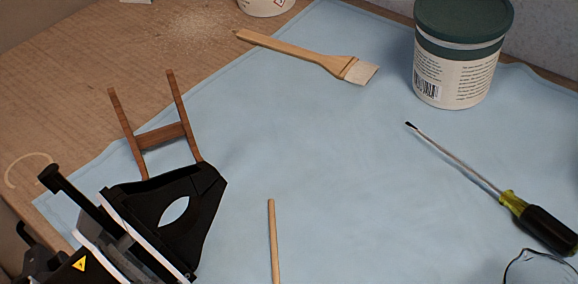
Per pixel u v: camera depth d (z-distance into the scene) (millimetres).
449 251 576
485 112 713
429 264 567
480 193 625
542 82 747
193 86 796
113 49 873
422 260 571
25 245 1130
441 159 665
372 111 731
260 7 890
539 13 728
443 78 682
